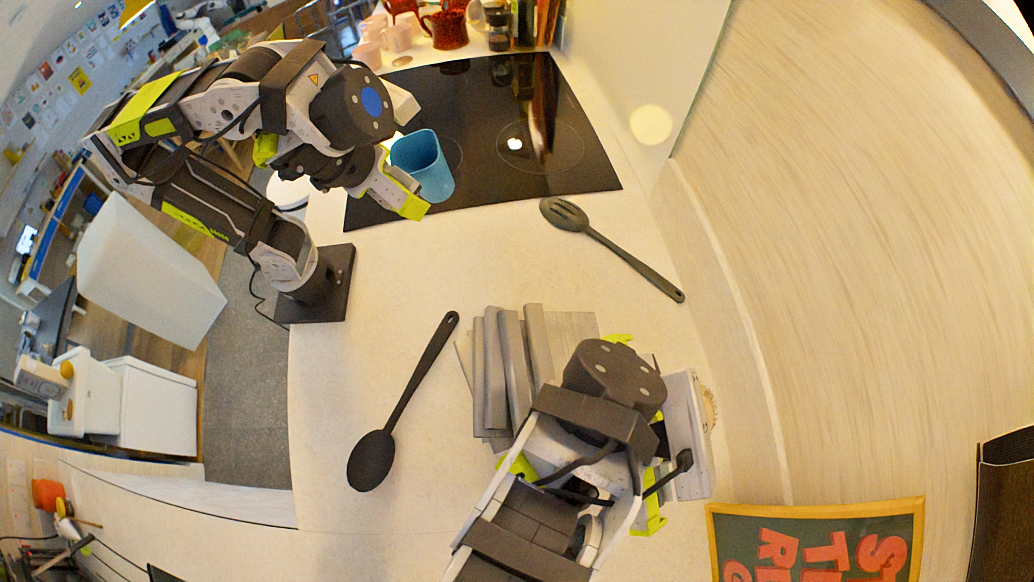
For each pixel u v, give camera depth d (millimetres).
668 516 380
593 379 167
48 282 1216
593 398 158
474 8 865
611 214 570
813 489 240
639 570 351
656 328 488
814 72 171
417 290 522
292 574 345
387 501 401
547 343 433
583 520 167
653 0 349
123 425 755
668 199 503
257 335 1456
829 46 139
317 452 426
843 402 213
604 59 587
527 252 543
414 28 887
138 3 601
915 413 123
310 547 367
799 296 274
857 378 197
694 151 414
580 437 178
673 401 199
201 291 1301
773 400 326
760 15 197
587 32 616
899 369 146
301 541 369
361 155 282
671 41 358
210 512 454
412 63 815
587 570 126
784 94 221
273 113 173
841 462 206
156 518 345
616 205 578
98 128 126
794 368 289
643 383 179
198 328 1367
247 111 156
